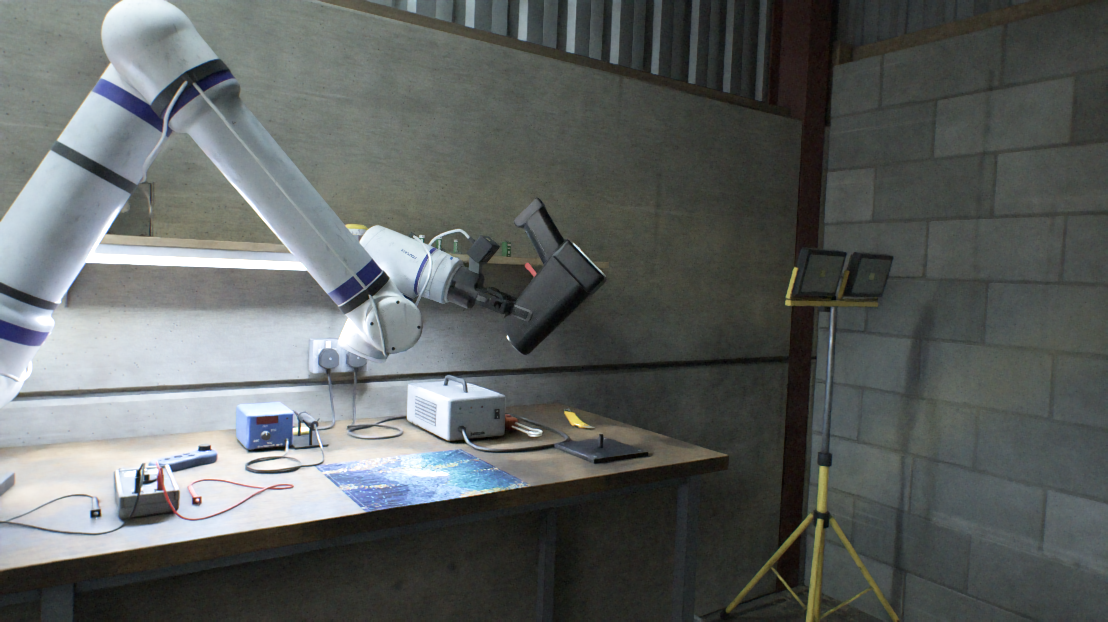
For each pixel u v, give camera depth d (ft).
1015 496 7.937
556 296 4.394
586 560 7.987
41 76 4.987
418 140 6.572
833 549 9.828
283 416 5.220
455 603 7.087
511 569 7.434
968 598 8.344
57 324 5.126
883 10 9.992
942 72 8.649
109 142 3.784
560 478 4.785
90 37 5.131
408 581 6.788
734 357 9.143
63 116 5.071
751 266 9.218
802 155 9.656
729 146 8.856
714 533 9.136
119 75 3.781
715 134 8.707
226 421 5.799
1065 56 7.573
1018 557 7.907
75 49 5.086
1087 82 7.403
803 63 9.901
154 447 5.143
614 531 8.192
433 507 4.204
